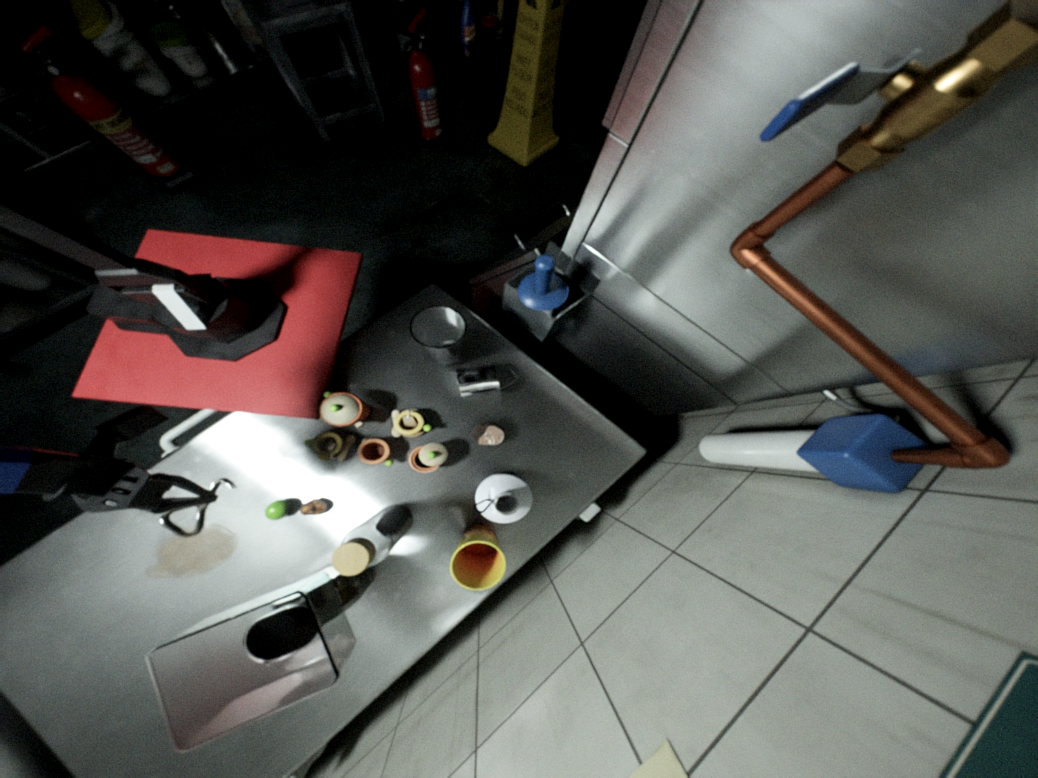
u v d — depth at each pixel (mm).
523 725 390
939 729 189
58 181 1651
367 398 636
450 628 558
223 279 624
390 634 549
